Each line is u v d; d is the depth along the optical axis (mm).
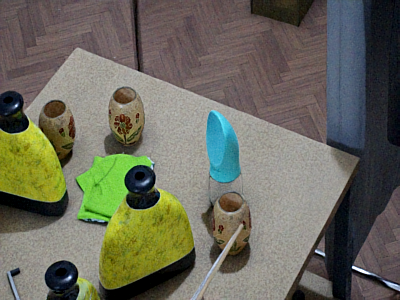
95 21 4239
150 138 2685
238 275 2412
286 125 3843
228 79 4002
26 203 2535
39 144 2459
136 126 2628
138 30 3196
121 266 2326
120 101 2673
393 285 3189
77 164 2643
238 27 4178
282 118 3865
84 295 2170
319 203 2531
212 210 2532
